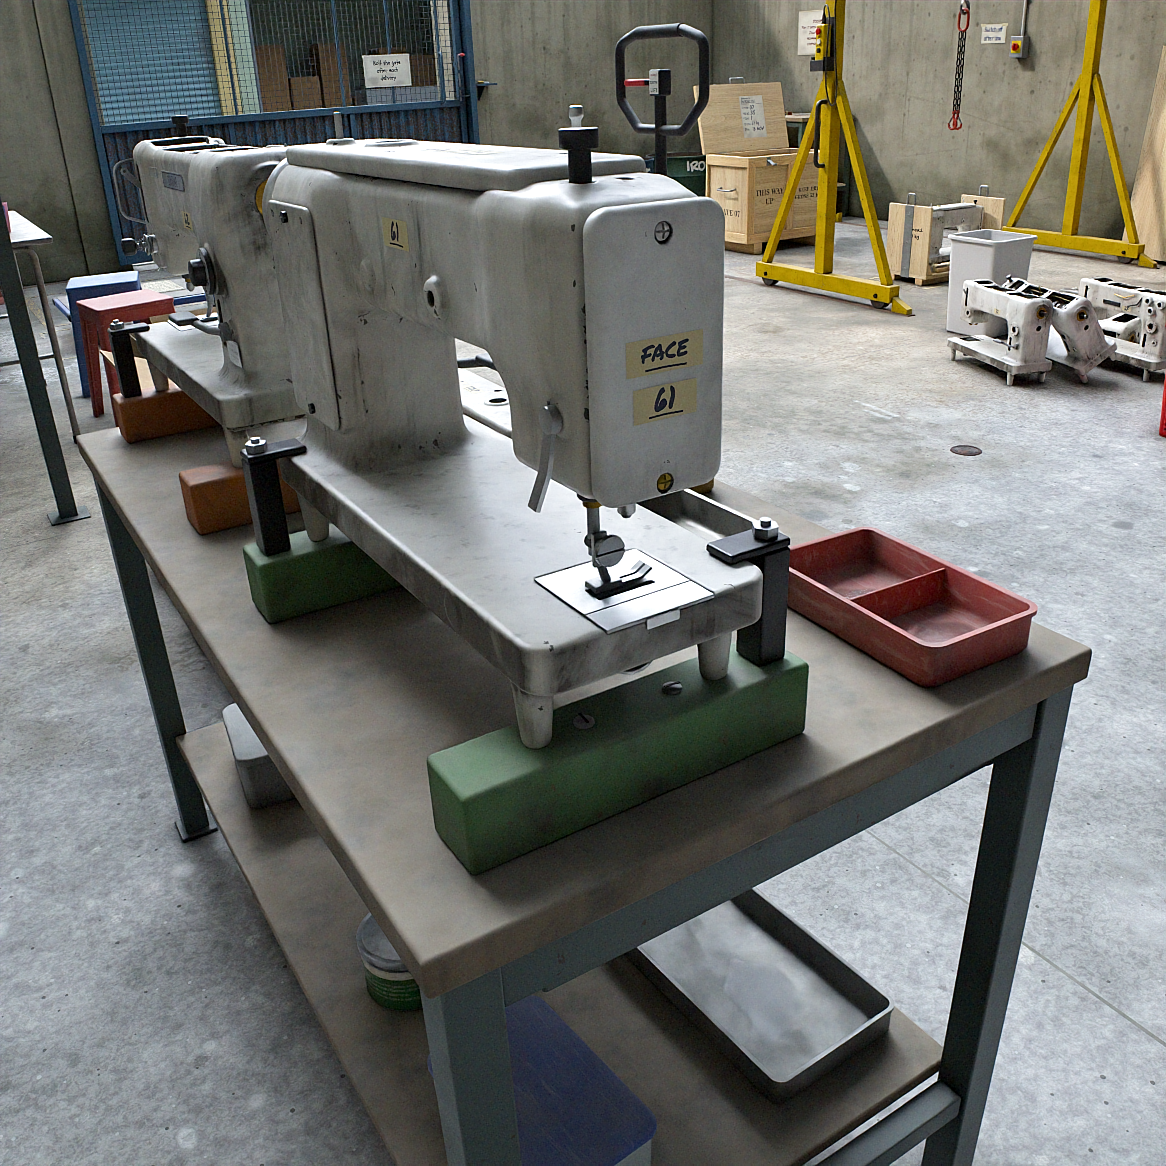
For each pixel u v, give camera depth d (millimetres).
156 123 7037
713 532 1090
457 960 595
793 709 751
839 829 770
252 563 944
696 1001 1133
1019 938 995
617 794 685
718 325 576
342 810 709
